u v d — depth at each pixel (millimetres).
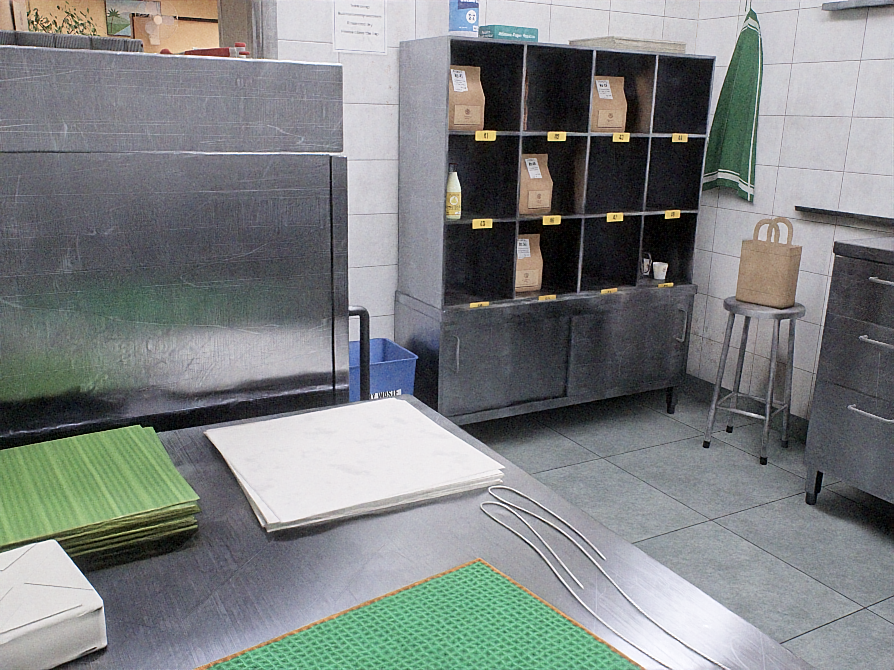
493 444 3282
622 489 2917
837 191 3127
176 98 1031
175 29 9082
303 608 713
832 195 3148
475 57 3092
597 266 3541
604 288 3289
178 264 1083
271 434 1058
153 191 1045
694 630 697
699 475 3048
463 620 696
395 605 714
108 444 972
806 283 3292
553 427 3478
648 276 3562
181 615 698
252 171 1100
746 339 3330
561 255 3258
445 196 2808
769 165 3385
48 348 1030
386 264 3175
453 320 2911
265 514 850
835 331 2612
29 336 1016
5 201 967
